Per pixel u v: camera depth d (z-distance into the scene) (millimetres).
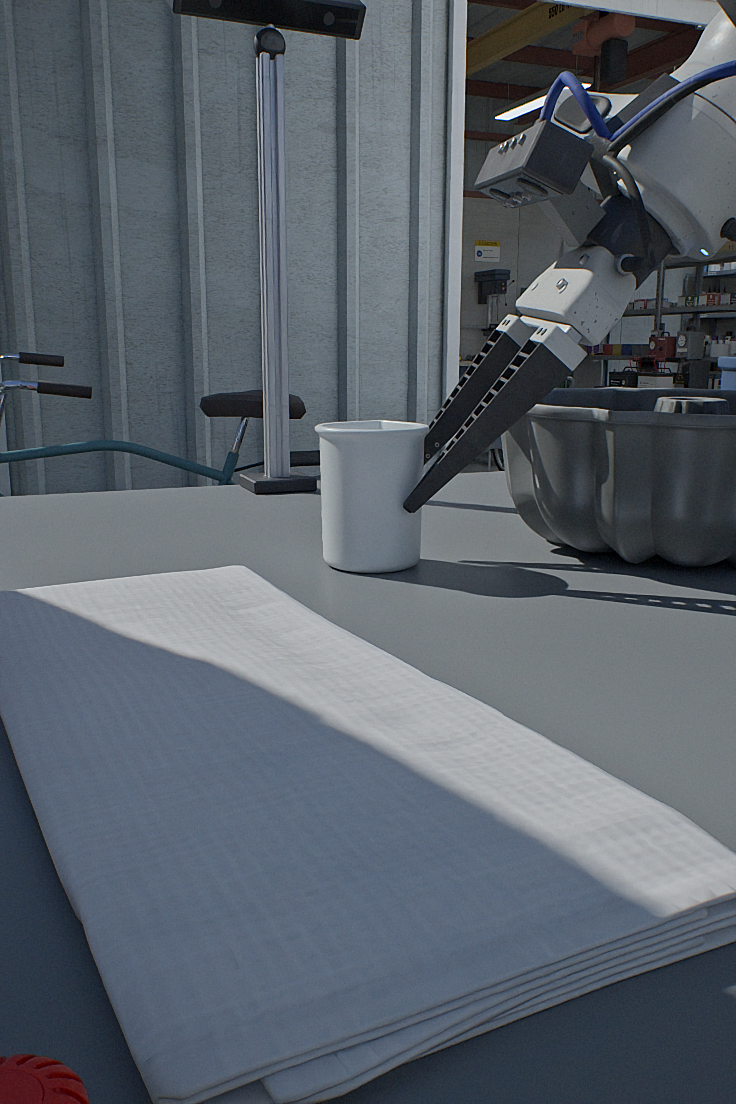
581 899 215
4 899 234
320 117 2915
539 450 582
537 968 191
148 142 2744
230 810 255
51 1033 188
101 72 2638
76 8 2607
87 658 378
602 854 232
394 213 3064
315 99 2898
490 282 9115
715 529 533
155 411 2903
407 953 196
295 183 2926
